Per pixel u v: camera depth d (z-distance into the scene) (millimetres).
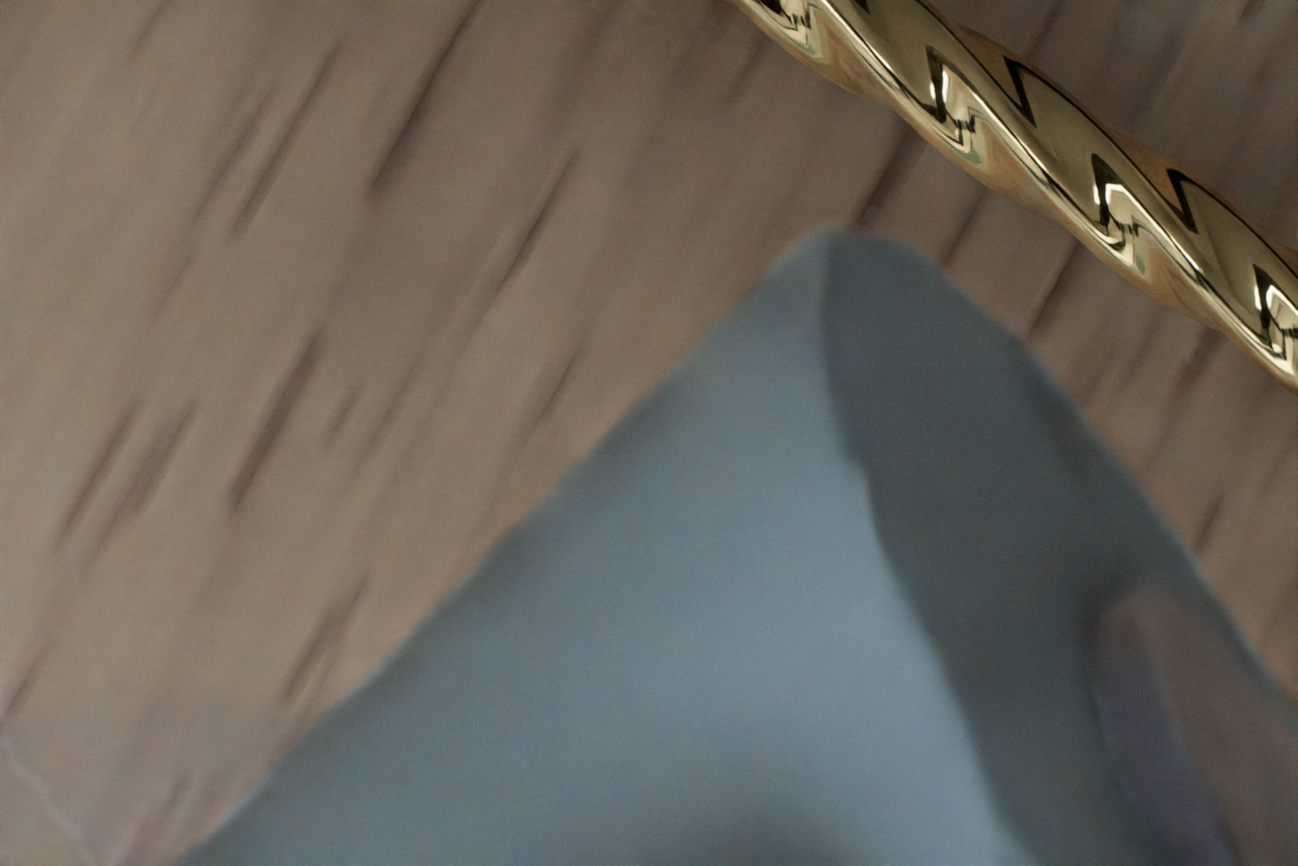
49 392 173
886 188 178
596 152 176
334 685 174
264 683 174
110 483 173
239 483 174
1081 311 179
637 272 176
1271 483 180
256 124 174
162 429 173
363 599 174
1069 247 179
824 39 165
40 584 173
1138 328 180
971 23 179
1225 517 180
